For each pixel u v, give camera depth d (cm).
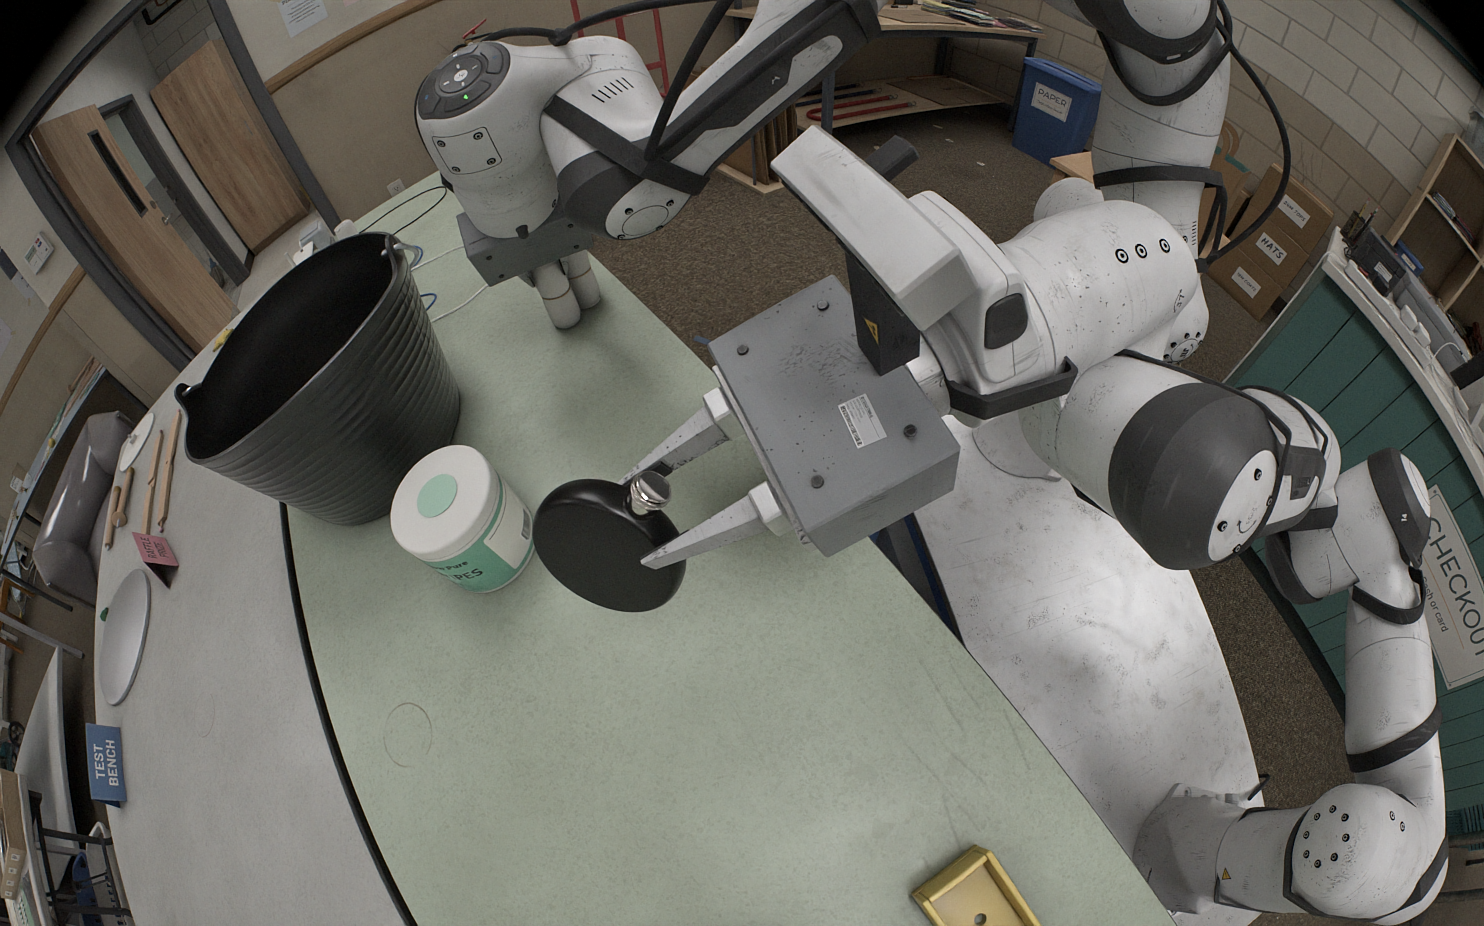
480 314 65.9
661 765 41.8
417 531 39.3
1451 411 38.1
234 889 34.2
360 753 42.1
